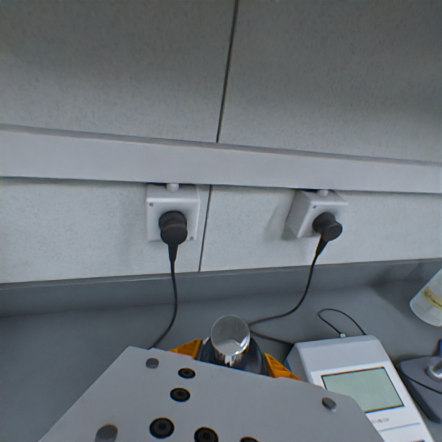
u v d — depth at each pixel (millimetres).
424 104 391
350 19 300
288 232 492
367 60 332
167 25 264
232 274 506
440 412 406
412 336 544
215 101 319
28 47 251
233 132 348
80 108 290
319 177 391
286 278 556
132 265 450
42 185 332
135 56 273
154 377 107
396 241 593
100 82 280
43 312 449
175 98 306
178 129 329
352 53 323
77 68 269
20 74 262
